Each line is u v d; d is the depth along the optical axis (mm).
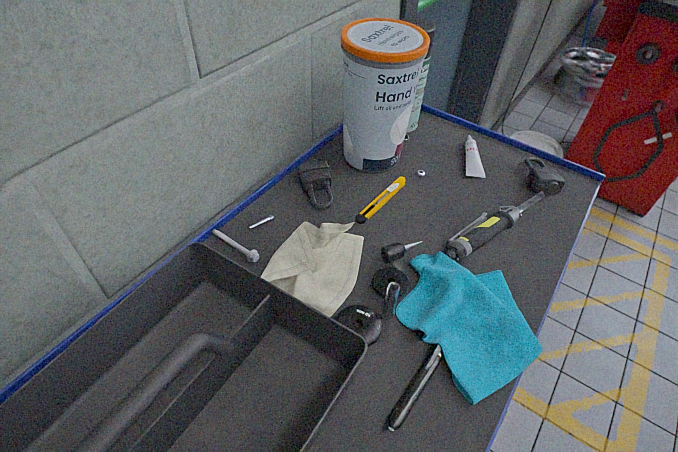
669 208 2089
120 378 476
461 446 446
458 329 537
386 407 471
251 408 460
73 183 446
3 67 345
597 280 1759
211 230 631
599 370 1483
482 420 465
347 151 741
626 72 1710
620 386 1446
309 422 453
